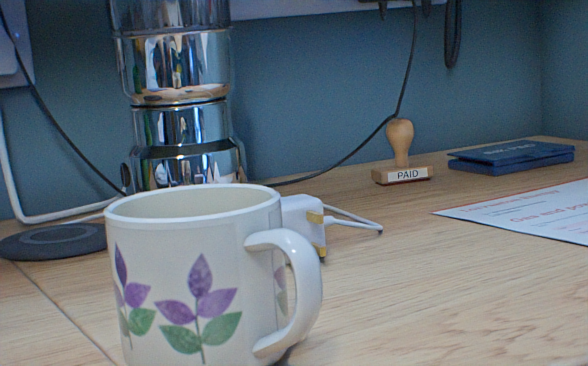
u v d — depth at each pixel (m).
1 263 0.747
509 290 0.591
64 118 0.922
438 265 0.656
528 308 0.556
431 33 1.088
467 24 1.108
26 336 0.571
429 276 0.632
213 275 0.458
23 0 0.879
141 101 0.806
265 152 1.022
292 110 1.027
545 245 0.686
